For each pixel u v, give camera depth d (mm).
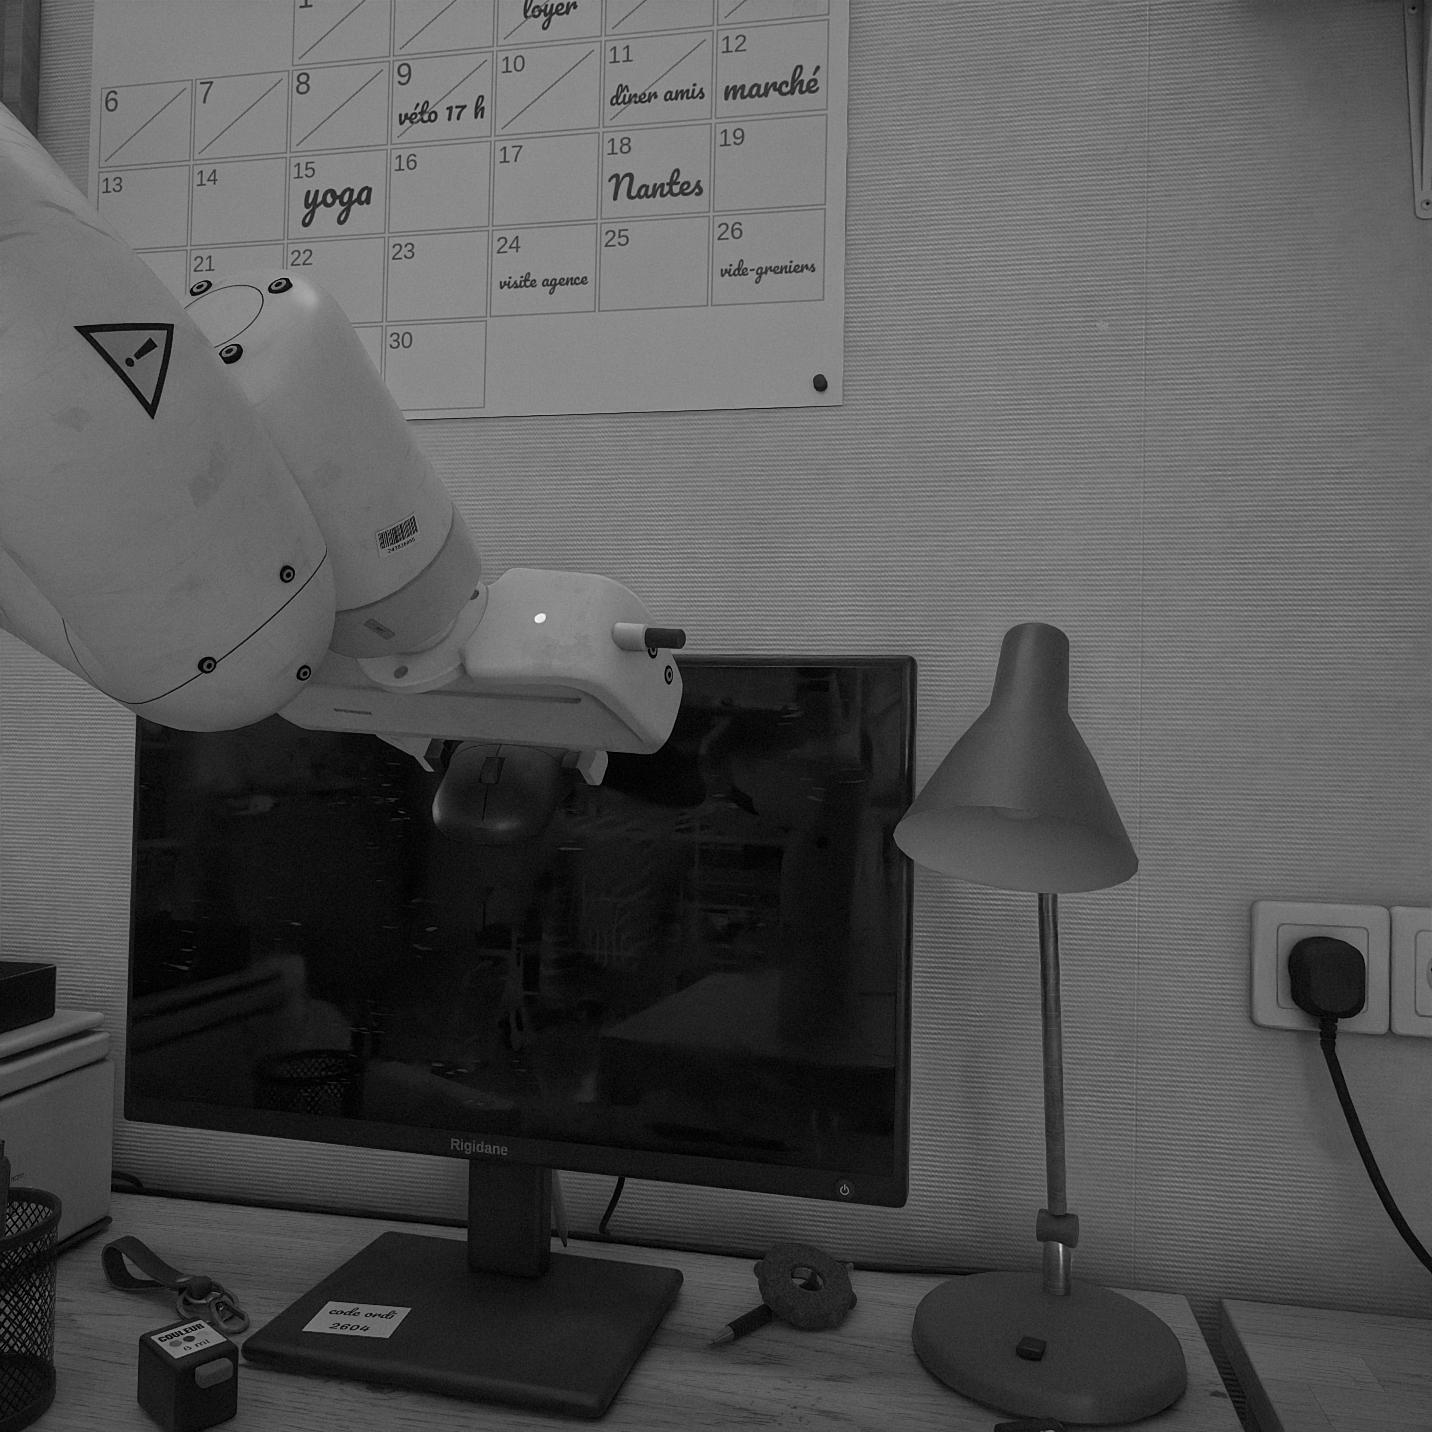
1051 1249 709
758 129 849
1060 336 809
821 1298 713
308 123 917
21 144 289
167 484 304
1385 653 765
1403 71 772
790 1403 628
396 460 425
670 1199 844
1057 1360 636
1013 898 805
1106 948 793
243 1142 908
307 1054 732
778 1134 661
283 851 740
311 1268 775
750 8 853
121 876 934
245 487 324
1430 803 758
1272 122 787
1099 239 806
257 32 927
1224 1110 776
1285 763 775
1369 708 766
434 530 451
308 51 918
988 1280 732
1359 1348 699
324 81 915
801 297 840
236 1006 745
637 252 864
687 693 680
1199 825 784
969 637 815
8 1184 590
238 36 930
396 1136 717
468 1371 627
